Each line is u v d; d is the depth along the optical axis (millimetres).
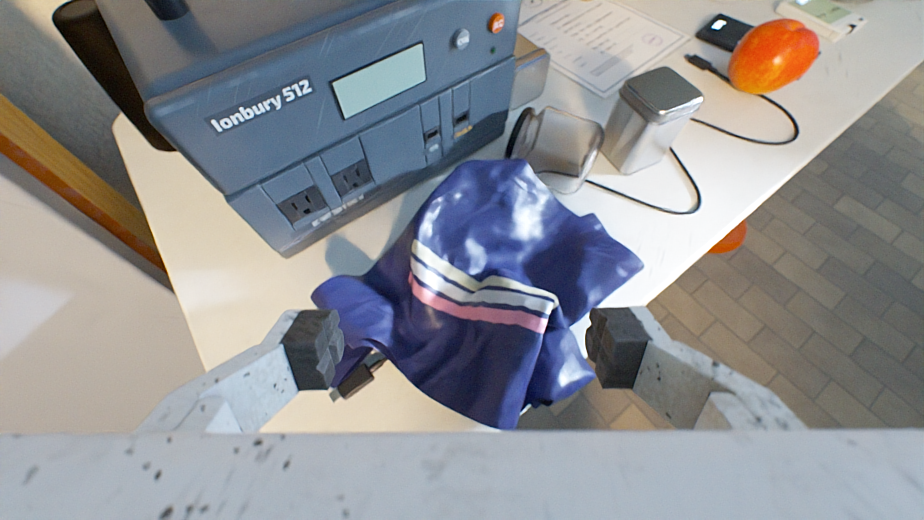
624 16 555
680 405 84
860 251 1180
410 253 315
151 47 222
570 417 954
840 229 1222
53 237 343
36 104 458
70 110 482
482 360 268
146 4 246
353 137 289
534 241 347
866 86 470
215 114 211
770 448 54
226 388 78
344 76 243
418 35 257
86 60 341
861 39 519
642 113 343
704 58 504
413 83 283
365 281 322
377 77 259
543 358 283
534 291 276
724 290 1121
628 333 90
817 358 1017
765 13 555
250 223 286
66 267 363
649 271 345
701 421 73
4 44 407
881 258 1166
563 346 294
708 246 359
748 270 1153
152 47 222
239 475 51
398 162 342
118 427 508
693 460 52
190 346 501
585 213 379
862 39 519
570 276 318
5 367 383
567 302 312
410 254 315
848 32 516
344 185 320
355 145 294
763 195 388
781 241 1203
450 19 264
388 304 309
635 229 369
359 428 283
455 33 275
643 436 56
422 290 302
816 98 460
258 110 225
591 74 488
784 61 404
